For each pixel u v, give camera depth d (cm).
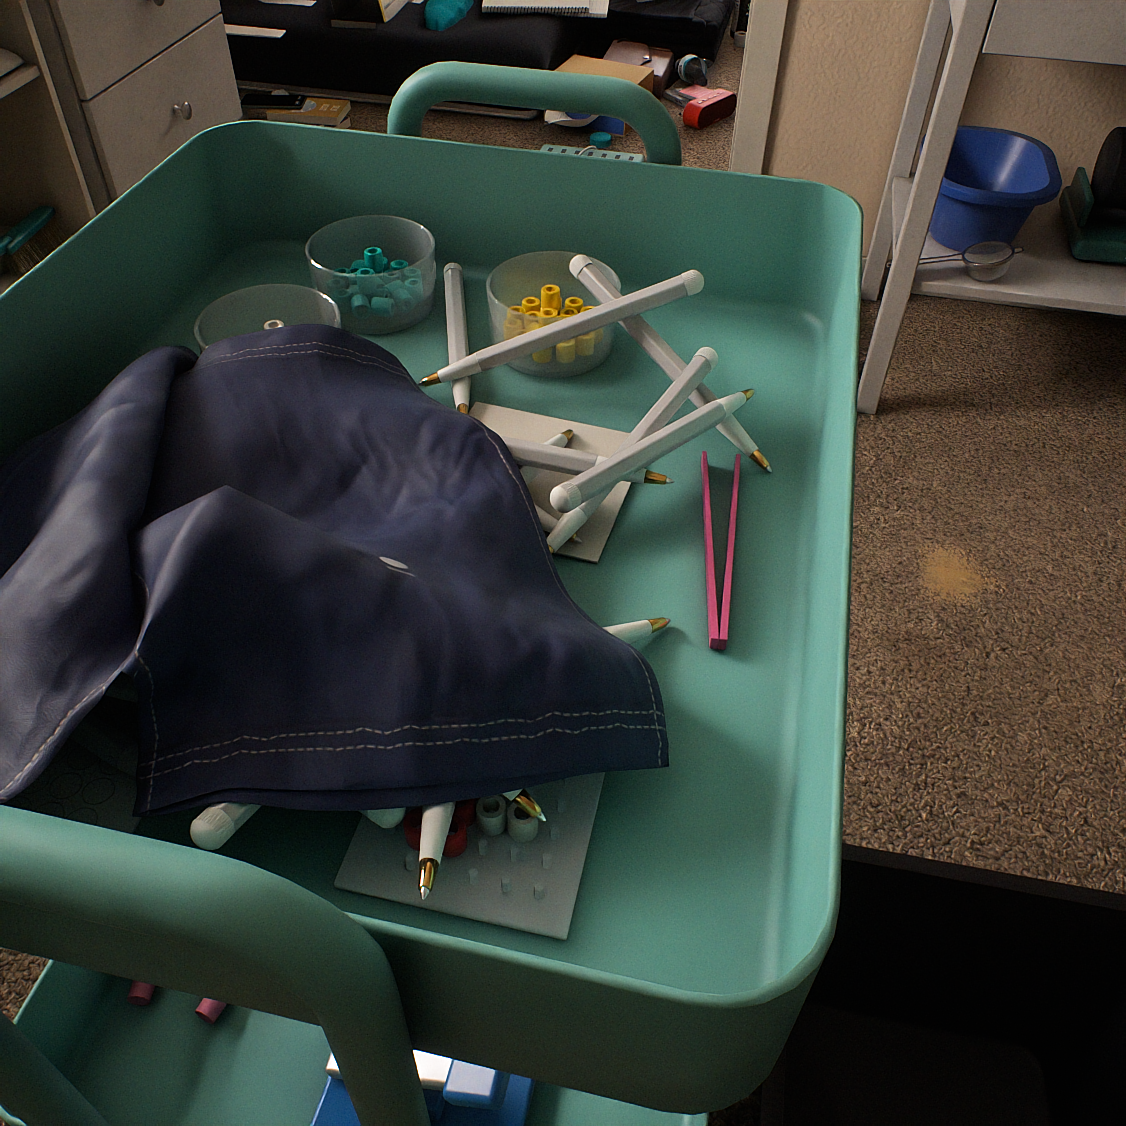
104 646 29.4
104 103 183.9
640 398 48.5
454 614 31.0
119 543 31.1
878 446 159.9
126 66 188.2
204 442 39.3
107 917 19.4
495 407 47.4
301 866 30.9
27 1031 50.5
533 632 31.5
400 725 29.6
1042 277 150.5
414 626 30.2
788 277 52.8
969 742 119.8
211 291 54.8
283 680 30.1
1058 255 155.4
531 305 51.5
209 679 30.2
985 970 88.7
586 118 245.0
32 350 42.7
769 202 50.3
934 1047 94.7
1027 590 137.8
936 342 181.6
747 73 172.9
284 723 29.8
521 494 39.5
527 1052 25.1
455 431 41.3
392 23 249.7
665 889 30.6
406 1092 24.5
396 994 21.6
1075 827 111.9
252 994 26.7
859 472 155.2
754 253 52.3
